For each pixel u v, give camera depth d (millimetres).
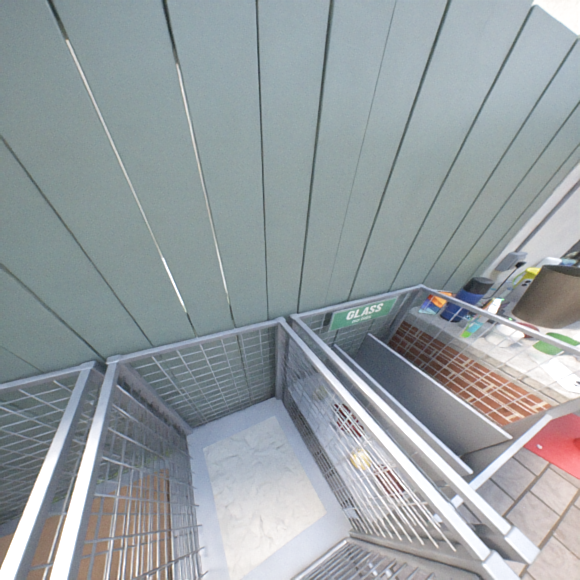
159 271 395
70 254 324
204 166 317
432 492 269
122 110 251
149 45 229
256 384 877
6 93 211
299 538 606
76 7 199
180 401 678
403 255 697
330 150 376
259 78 282
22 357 396
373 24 289
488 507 258
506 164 600
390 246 637
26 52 202
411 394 796
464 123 457
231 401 895
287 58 280
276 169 364
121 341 468
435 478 573
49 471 278
